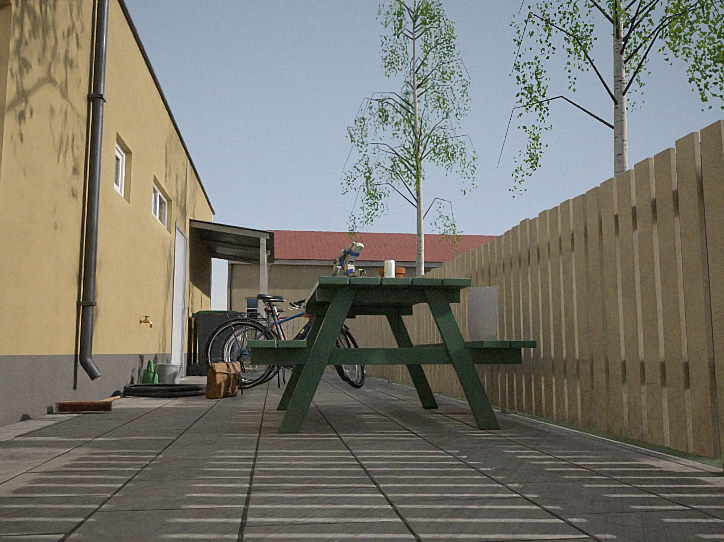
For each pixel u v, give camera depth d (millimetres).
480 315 3180
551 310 3092
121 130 5527
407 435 2859
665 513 1473
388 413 3869
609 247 2544
